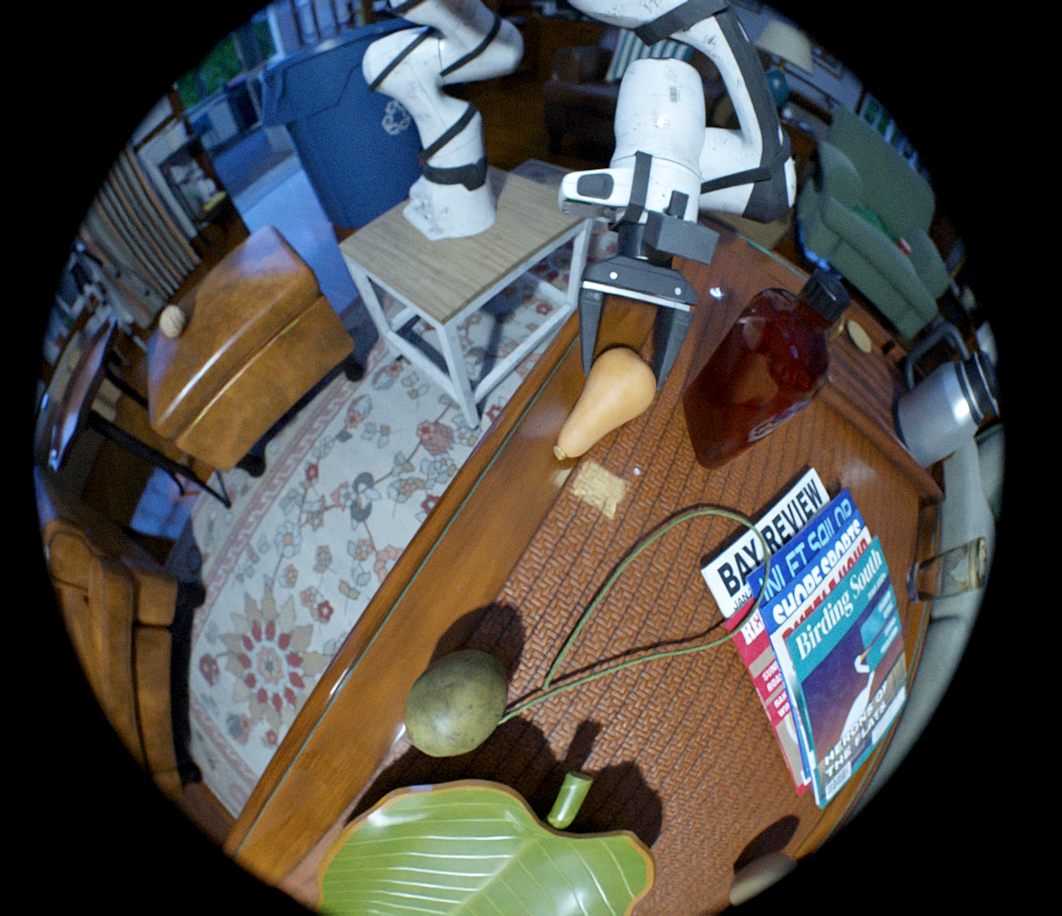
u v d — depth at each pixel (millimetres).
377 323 832
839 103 1527
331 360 805
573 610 284
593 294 280
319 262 1221
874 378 365
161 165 676
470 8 210
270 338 630
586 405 302
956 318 1436
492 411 926
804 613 240
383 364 992
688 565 295
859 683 195
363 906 118
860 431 331
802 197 1134
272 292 570
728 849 161
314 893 122
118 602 352
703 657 261
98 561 334
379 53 268
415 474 861
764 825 166
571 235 642
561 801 178
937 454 250
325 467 869
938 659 245
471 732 187
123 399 1018
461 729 184
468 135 427
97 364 356
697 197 225
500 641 275
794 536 280
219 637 671
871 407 345
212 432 613
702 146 210
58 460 238
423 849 172
